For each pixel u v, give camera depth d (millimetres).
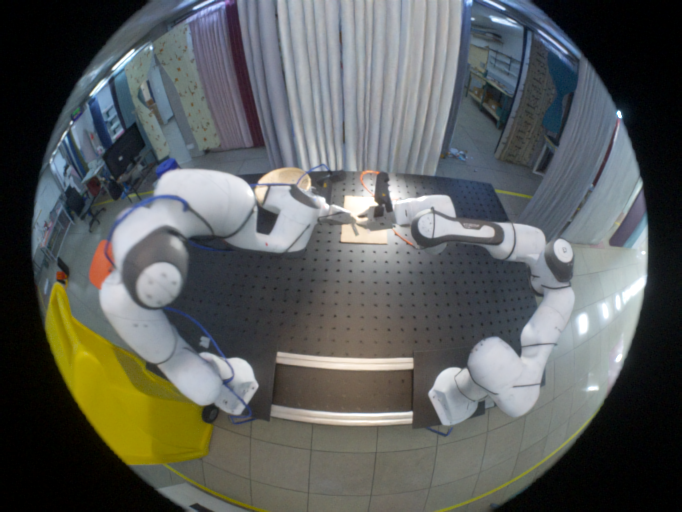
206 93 2253
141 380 769
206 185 291
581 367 989
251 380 647
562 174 1199
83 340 478
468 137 3208
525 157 2669
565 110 1683
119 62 1102
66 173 2212
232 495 684
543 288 440
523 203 2308
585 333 1203
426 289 905
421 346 771
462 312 833
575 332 1265
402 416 592
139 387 658
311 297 907
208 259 1023
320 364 717
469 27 1329
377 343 791
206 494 565
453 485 729
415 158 1369
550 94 1588
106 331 1420
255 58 864
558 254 363
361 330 834
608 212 1249
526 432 847
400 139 1331
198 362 389
